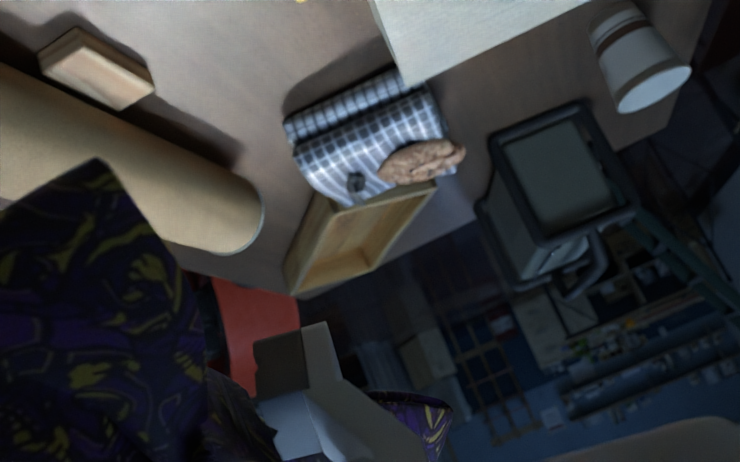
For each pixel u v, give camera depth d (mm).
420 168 719
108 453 113
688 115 4094
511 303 8745
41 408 106
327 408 116
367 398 116
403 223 1001
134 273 105
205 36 530
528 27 565
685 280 4778
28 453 105
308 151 668
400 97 668
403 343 8444
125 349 107
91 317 103
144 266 106
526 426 8934
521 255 1094
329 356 125
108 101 525
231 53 562
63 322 101
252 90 624
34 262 97
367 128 660
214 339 2244
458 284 6239
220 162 725
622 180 915
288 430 126
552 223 920
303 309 4803
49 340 102
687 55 971
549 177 938
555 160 944
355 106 668
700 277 4359
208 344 2234
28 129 438
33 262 97
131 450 118
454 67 733
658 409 8566
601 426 8708
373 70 674
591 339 8382
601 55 752
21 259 96
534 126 950
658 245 4580
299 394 121
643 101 778
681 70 743
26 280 97
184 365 114
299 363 126
